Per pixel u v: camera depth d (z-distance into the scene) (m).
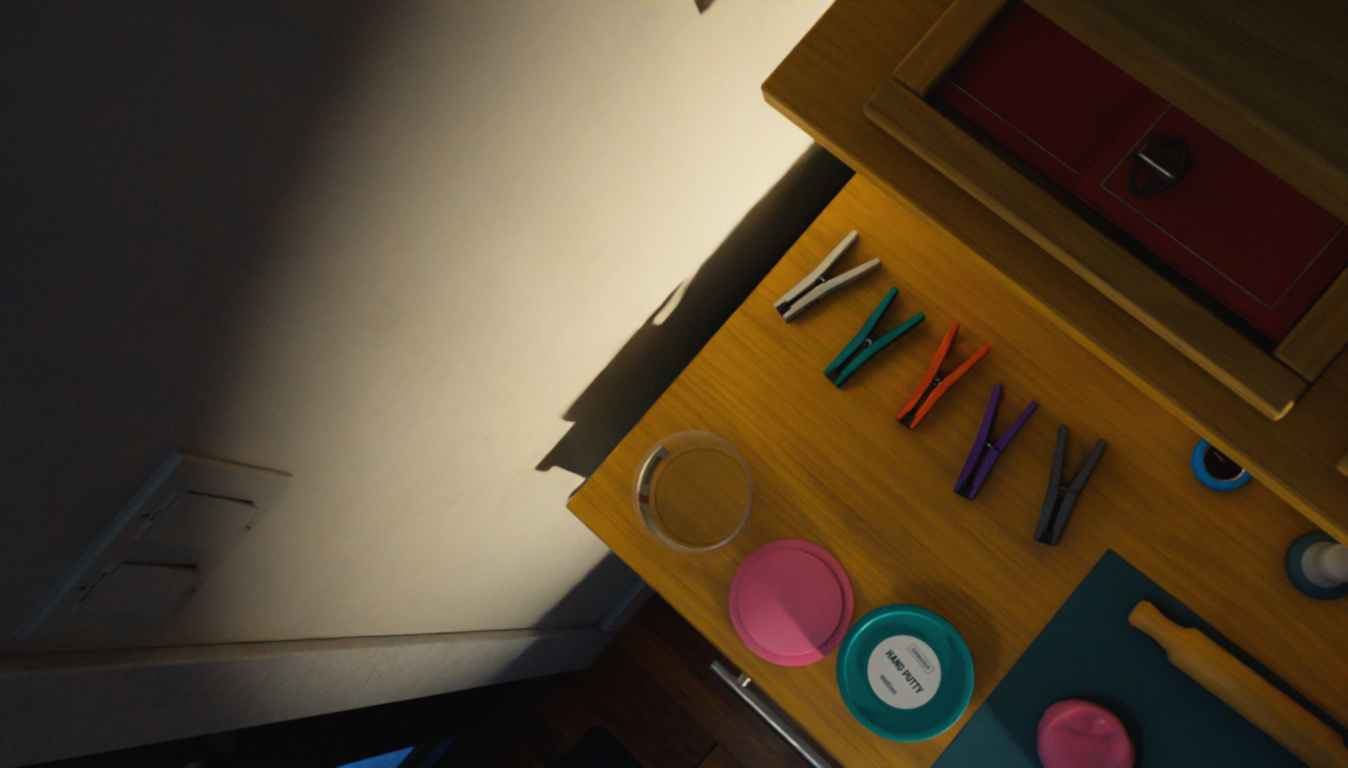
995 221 0.646
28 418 0.502
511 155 0.659
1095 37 0.361
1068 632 0.931
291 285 0.583
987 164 0.636
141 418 0.562
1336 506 0.590
